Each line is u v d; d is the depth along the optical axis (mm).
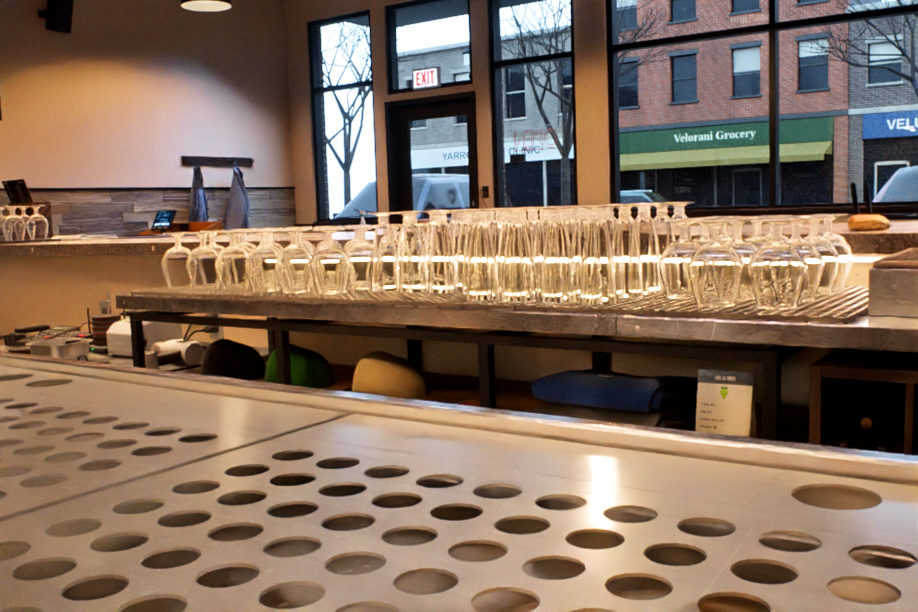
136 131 8343
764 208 7148
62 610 202
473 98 8538
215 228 7837
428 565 222
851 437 1468
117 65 8150
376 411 391
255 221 9569
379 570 220
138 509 301
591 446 327
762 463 296
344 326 2049
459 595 204
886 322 1411
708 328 1524
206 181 9030
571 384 1815
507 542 236
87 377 514
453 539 239
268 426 375
